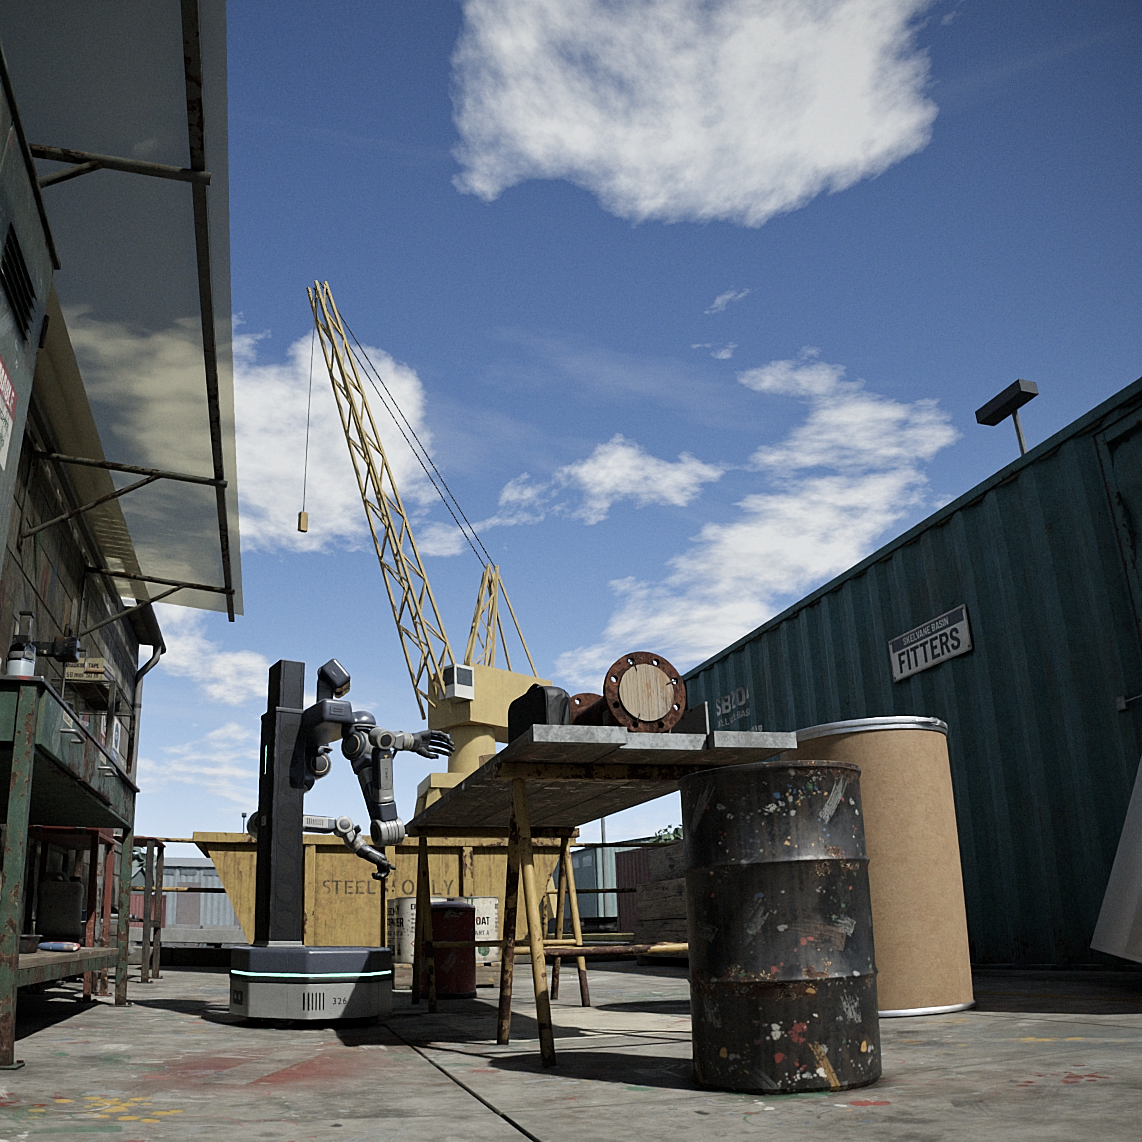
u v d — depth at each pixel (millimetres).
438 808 3332
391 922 5340
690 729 2567
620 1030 2726
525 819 2366
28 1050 2173
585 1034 2653
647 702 2403
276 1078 1880
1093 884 3846
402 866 6663
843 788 1728
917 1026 2395
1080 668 4016
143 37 2142
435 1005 3501
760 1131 1300
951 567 4964
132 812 3735
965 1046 1967
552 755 2344
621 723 2379
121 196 2693
